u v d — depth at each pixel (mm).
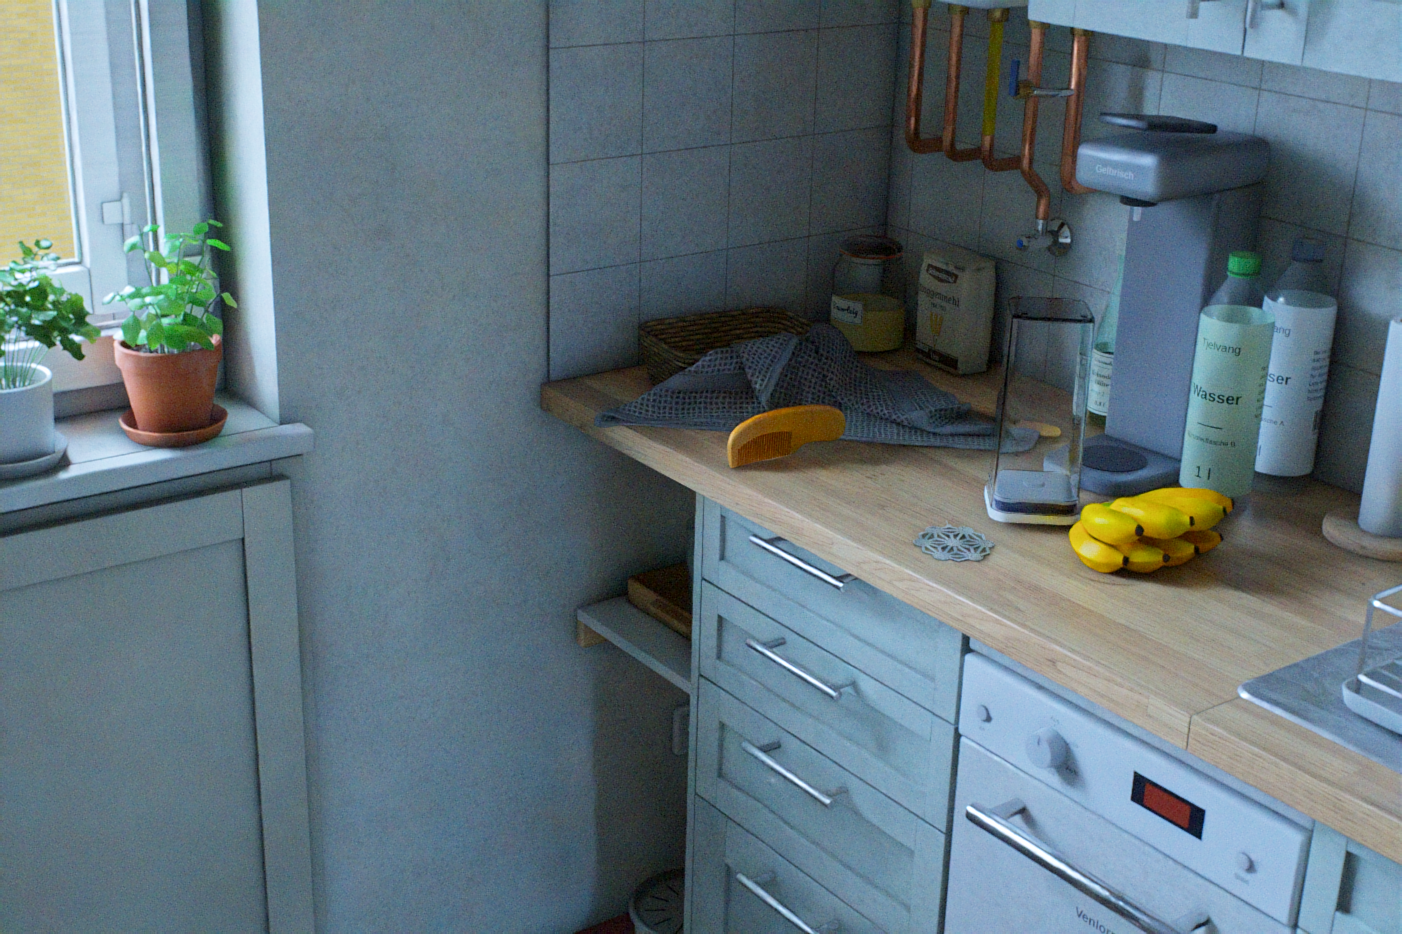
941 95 2701
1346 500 2234
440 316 2443
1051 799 1952
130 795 2352
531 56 2405
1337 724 1702
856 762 2211
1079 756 1900
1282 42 1829
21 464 2145
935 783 2098
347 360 2382
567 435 2623
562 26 2409
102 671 2277
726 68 2582
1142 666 1806
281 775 2467
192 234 2338
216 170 2363
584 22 2427
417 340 2433
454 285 2441
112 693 2294
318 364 2359
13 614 2188
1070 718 1900
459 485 2541
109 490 2203
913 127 2643
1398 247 2145
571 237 2516
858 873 2261
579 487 2664
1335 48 1782
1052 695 1929
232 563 2337
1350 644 1855
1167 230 2227
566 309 2547
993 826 1944
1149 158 2095
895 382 2569
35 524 2184
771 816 2379
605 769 2859
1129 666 1806
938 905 2136
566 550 2685
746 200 2674
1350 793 1592
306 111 2246
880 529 2111
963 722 2037
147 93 2271
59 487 2165
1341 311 2223
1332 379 2251
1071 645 1845
